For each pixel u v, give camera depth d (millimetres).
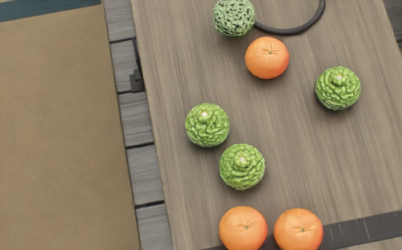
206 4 1225
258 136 1120
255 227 1007
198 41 1195
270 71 1120
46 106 1651
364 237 1045
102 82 1671
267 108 1139
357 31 1191
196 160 1107
